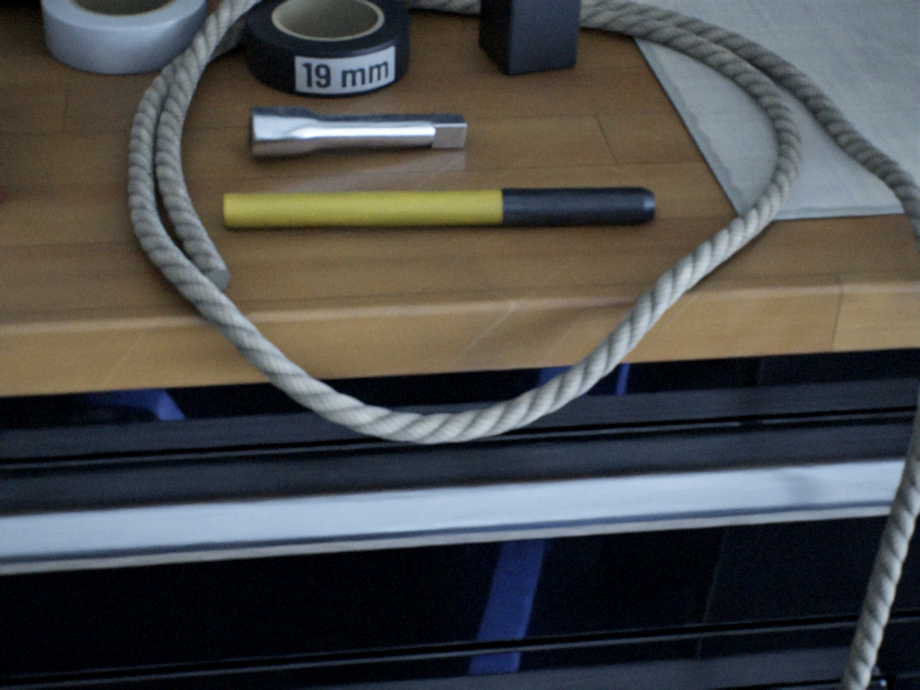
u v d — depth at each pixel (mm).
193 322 518
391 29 647
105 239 552
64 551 568
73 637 632
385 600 644
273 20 649
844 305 548
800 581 669
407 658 663
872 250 564
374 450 601
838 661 698
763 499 600
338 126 595
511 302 531
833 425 622
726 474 600
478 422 519
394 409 594
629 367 598
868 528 658
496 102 642
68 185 579
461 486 587
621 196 565
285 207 554
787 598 673
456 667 669
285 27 665
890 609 685
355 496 582
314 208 555
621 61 675
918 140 625
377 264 546
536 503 590
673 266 551
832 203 585
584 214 564
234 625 640
